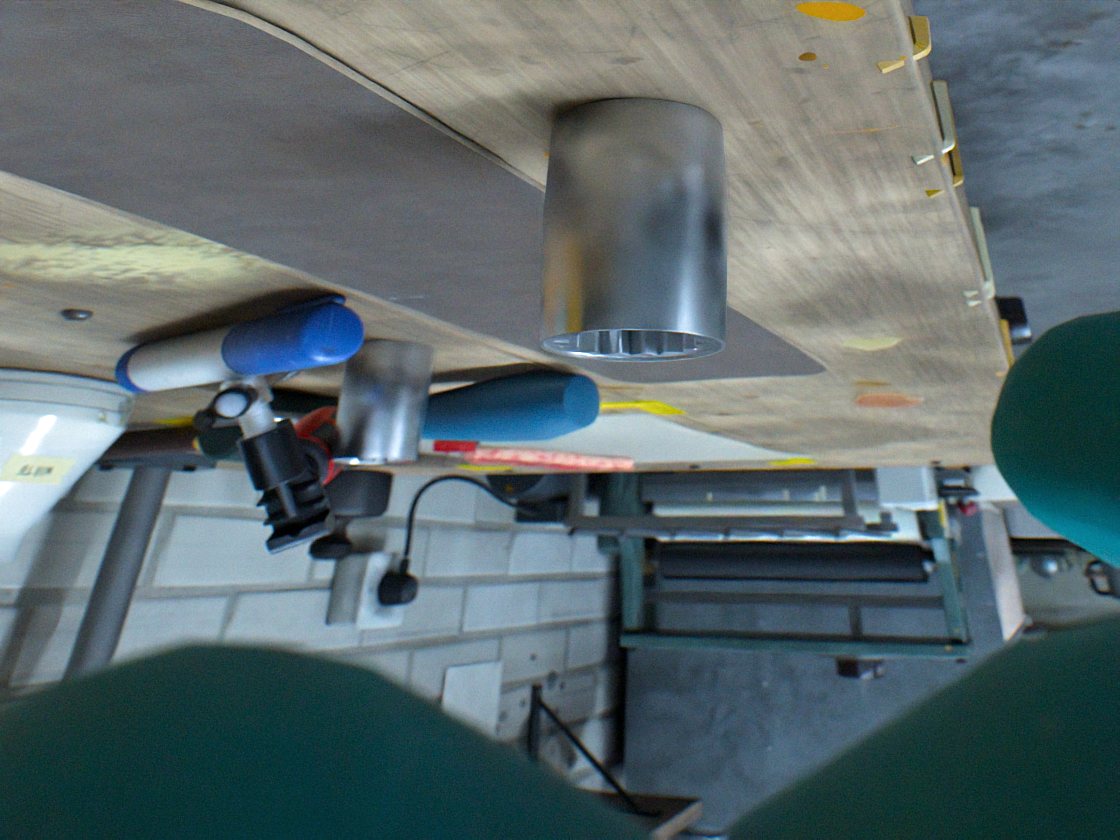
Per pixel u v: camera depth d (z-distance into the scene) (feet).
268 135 0.568
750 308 0.982
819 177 0.641
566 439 2.089
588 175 0.503
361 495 2.829
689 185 0.502
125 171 0.624
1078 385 0.206
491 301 0.938
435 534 3.989
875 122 0.559
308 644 3.196
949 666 4.608
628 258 0.468
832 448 2.248
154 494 2.435
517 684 4.317
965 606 3.624
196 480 2.926
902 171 0.630
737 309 0.969
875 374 1.333
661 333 0.521
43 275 0.880
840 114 0.549
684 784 4.630
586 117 0.530
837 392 1.481
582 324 0.454
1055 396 0.208
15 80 0.504
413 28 0.462
